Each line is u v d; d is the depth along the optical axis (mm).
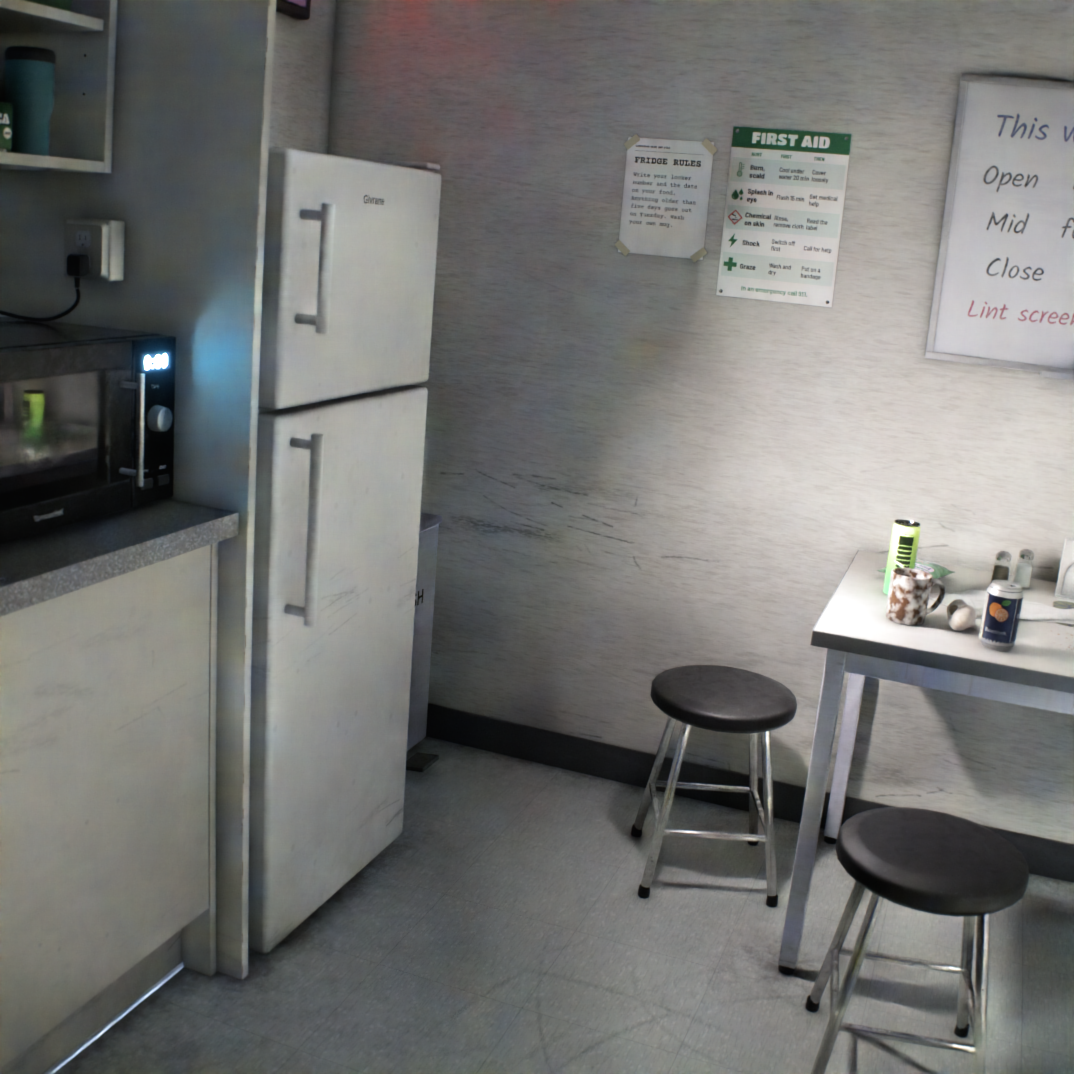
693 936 2558
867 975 2454
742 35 2796
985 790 2931
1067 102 2563
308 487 2173
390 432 2438
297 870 2354
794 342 2894
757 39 2785
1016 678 2136
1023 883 1961
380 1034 2154
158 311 2046
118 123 2005
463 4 3022
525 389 3163
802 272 2853
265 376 2039
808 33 2742
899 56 2681
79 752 1821
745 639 3080
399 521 2540
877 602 2471
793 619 3025
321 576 2268
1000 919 2703
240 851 2208
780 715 2627
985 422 2771
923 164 2709
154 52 1954
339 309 2173
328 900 2579
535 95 3002
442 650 3401
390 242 2308
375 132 3175
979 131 2641
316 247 2066
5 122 1822
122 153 2013
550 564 3233
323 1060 2068
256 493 2090
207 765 2161
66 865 1828
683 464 3051
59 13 1853
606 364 3072
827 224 2810
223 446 2049
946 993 2404
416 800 3075
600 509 3153
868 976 2451
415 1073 2058
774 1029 2257
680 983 2386
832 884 2817
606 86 2934
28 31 1988
